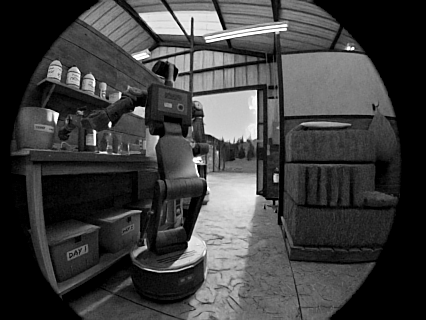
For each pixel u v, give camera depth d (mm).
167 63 1097
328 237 1292
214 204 3407
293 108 2177
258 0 2637
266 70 4195
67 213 1239
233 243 1732
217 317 825
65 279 752
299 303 883
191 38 3569
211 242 1755
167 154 967
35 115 761
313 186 1328
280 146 2240
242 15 3171
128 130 1896
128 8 3661
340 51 1945
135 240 1303
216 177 9992
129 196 1925
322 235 1299
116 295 947
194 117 1225
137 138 2041
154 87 1002
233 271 1254
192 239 1268
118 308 842
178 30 4370
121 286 1036
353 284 944
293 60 2155
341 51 1941
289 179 1804
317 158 1705
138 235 1337
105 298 906
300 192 1363
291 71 2170
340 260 1243
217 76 4608
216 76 4615
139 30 4553
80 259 852
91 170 879
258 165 4407
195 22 3835
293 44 3510
